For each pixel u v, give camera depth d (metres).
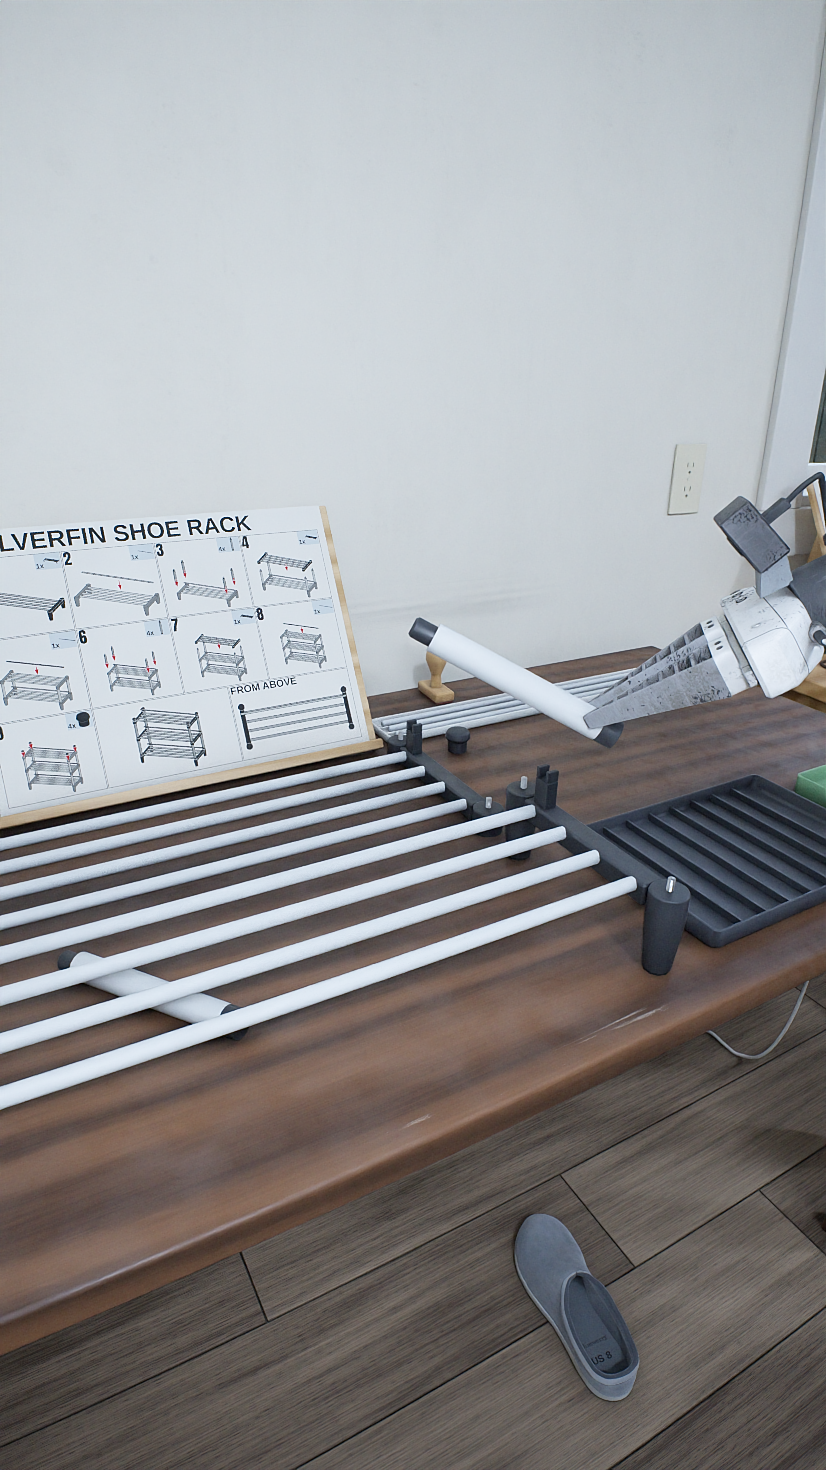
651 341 1.224
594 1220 1.221
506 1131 1.372
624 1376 0.968
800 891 0.737
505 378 1.130
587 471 1.256
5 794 0.826
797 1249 1.172
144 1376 1.007
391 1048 0.567
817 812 0.859
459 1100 0.526
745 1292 1.115
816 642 0.483
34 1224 0.439
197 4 0.800
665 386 1.268
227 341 0.941
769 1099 1.432
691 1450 0.936
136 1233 0.437
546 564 1.284
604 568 1.345
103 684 0.880
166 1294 1.107
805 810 0.872
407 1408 0.981
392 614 1.183
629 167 1.100
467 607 1.242
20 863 0.734
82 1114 0.509
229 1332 1.062
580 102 1.032
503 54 0.964
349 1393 0.996
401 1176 0.499
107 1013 0.498
